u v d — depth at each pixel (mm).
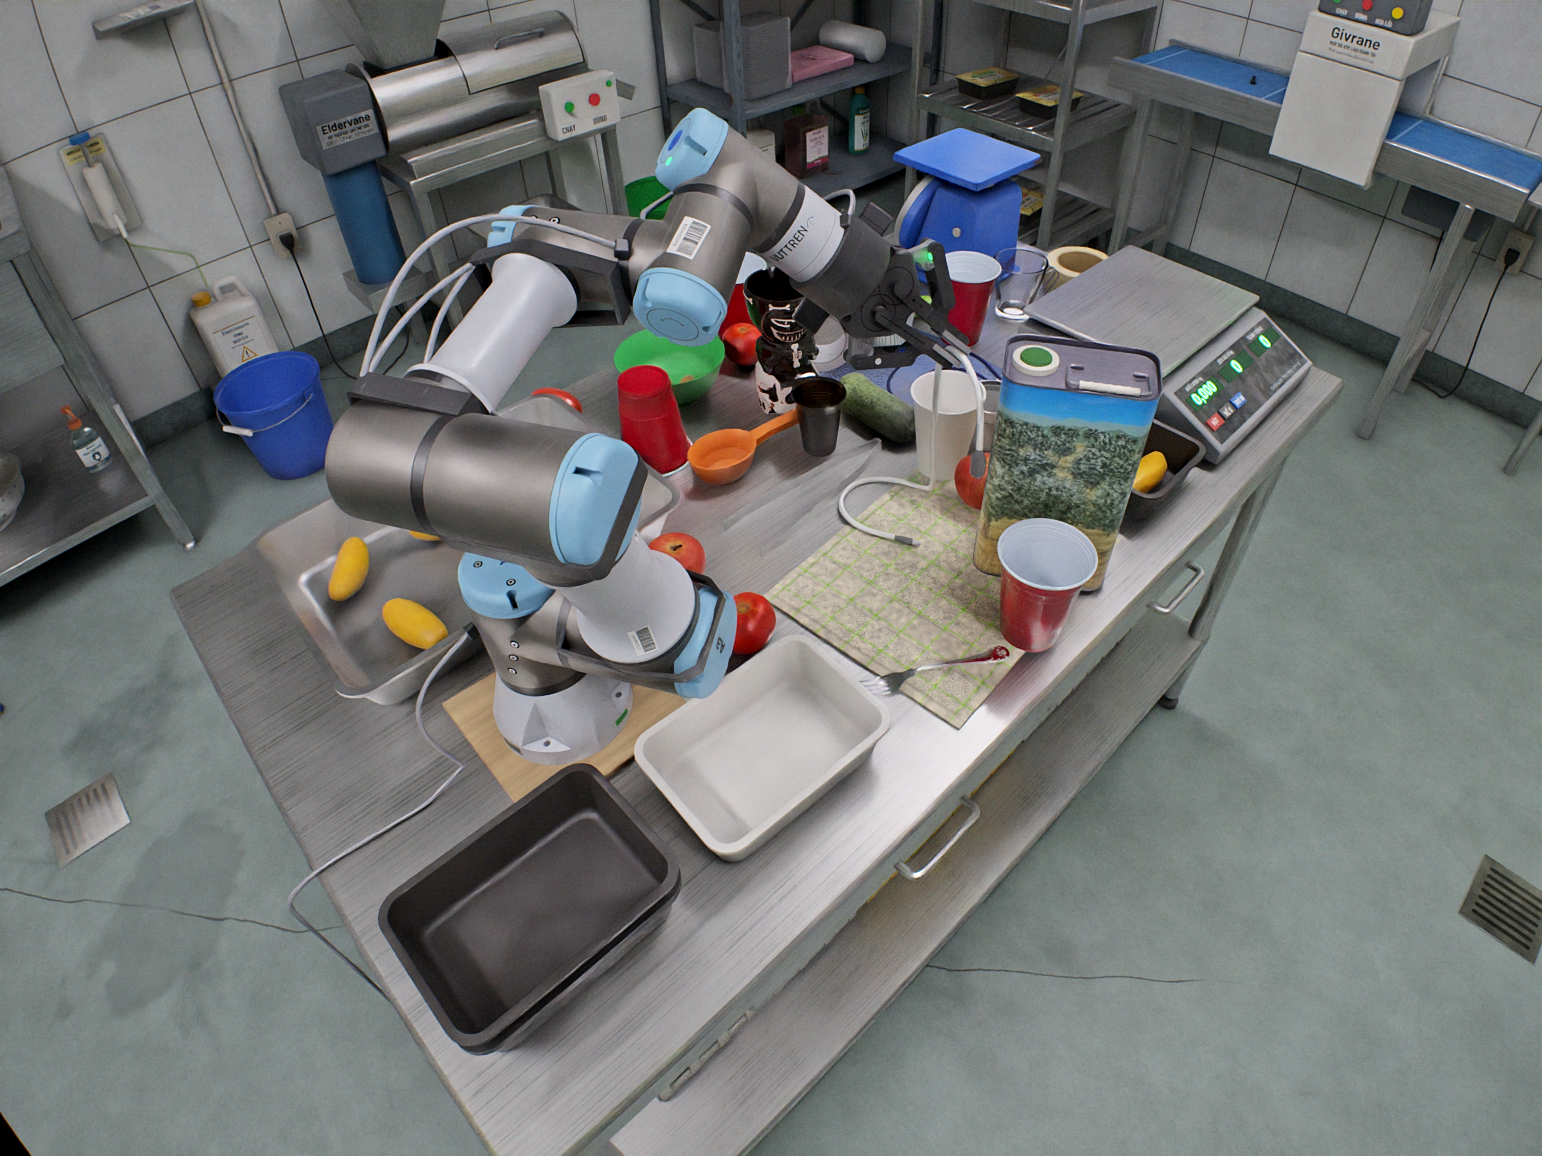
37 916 1430
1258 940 1482
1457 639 1971
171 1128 1204
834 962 1246
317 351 2690
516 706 765
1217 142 2863
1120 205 2716
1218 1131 1264
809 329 797
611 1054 631
